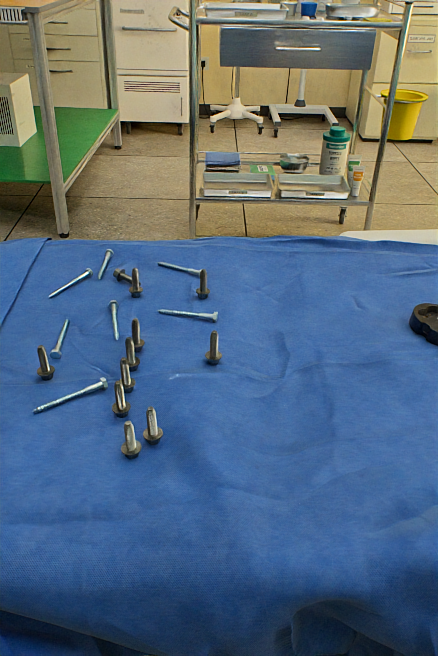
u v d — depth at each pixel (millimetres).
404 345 778
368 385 708
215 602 507
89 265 948
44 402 665
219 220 2659
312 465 605
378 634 520
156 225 2596
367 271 951
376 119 3627
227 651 525
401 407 675
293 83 4105
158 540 523
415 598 501
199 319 819
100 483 565
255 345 784
